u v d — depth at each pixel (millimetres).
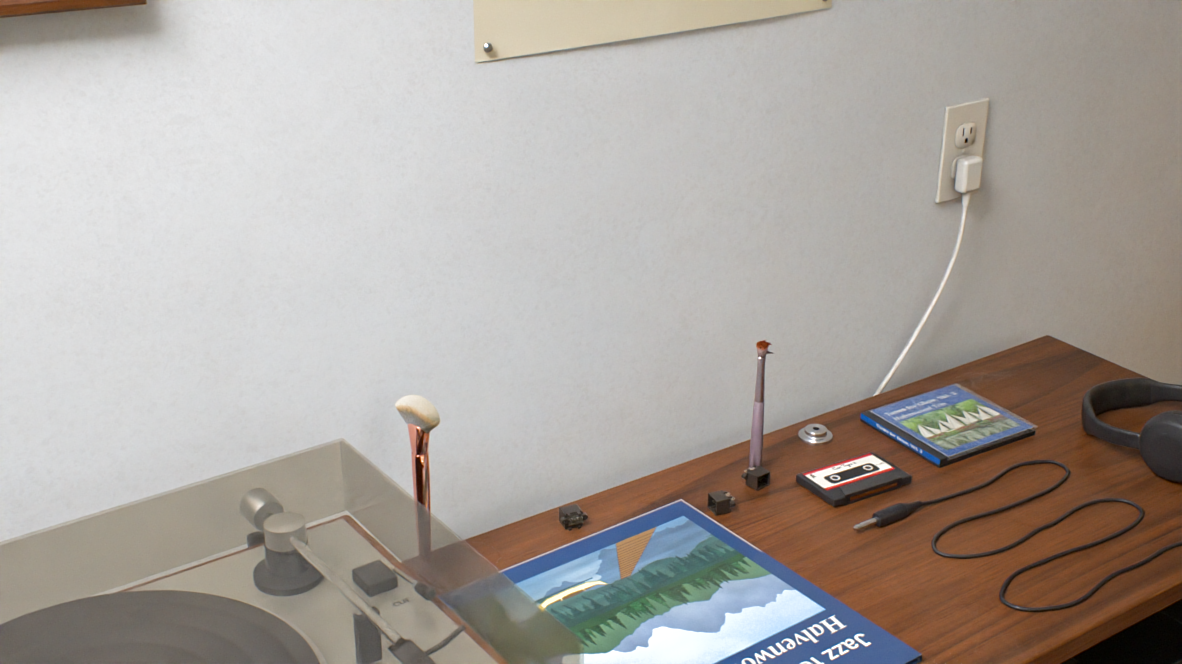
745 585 1328
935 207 1702
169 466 1240
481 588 1320
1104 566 1373
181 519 1264
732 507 1465
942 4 1593
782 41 1477
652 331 1509
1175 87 1897
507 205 1350
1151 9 1811
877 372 1743
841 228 1621
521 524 1433
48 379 1152
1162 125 1909
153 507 1244
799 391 1674
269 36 1161
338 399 1315
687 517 1434
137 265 1162
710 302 1543
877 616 1297
